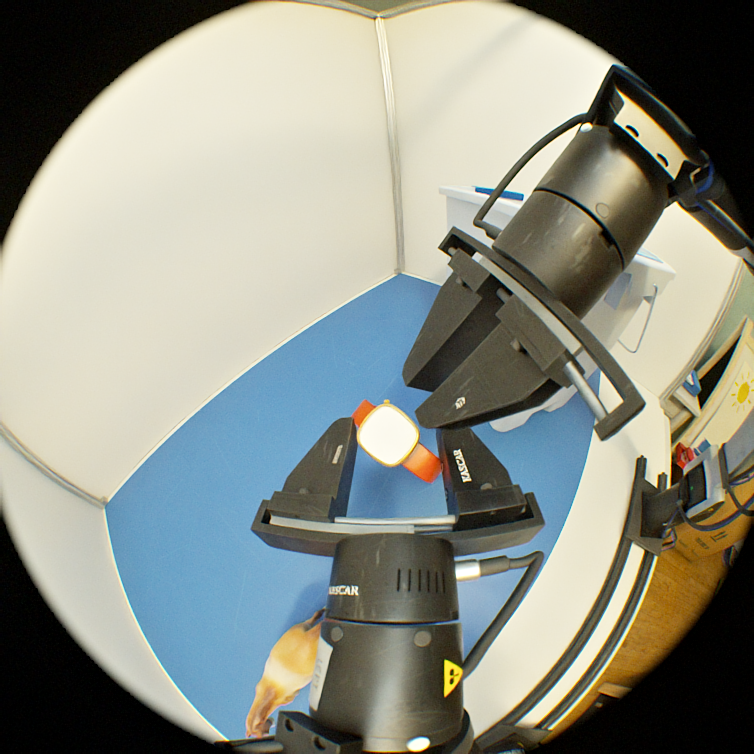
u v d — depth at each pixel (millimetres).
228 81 120
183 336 383
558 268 65
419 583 62
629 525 190
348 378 491
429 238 652
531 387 79
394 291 714
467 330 123
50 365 133
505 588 212
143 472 353
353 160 440
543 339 71
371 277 732
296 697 103
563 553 223
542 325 72
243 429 426
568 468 310
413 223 650
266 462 377
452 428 137
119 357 276
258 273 454
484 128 306
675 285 202
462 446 136
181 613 170
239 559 262
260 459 381
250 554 269
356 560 74
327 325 623
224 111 172
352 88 278
